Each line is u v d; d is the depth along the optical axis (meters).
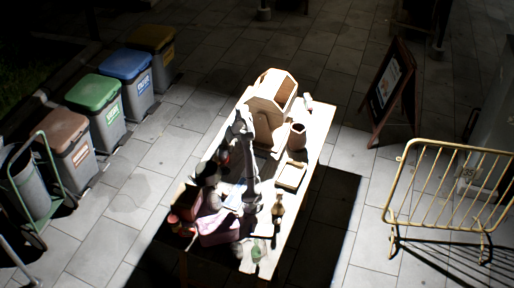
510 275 2.801
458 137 3.986
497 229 3.143
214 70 4.765
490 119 3.027
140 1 5.954
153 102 4.208
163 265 2.969
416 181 3.566
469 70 4.915
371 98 3.968
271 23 5.598
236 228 2.180
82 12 6.044
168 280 2.879
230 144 2.794
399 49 3.497
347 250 3.074
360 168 3.684
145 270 2.931
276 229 2.321
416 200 3.411
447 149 3.860
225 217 2.223
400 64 3.454
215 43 5.203
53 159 3.084
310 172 2.631
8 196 2.694
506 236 3.083
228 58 4.947
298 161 2.699
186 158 3.765
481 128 3.262
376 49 5.165
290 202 2.460
